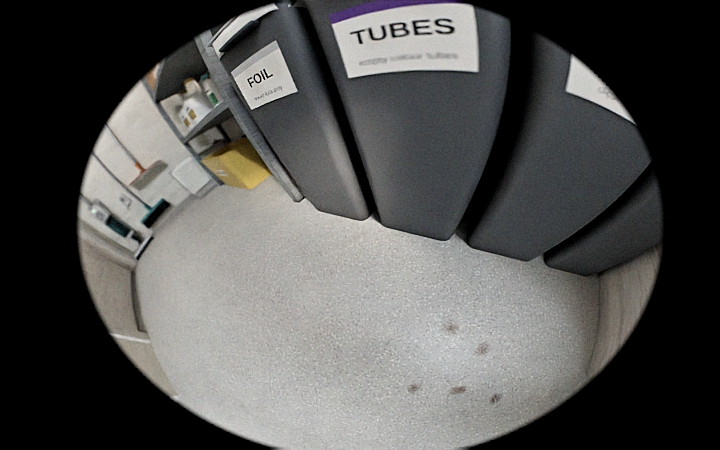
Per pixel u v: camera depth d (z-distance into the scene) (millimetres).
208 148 712
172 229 665
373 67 108
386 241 401
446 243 371
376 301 309
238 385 171
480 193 346
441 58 79
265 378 196
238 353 236
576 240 189
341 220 469
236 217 576
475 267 319
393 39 71
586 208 126
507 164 167
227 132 745
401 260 362
